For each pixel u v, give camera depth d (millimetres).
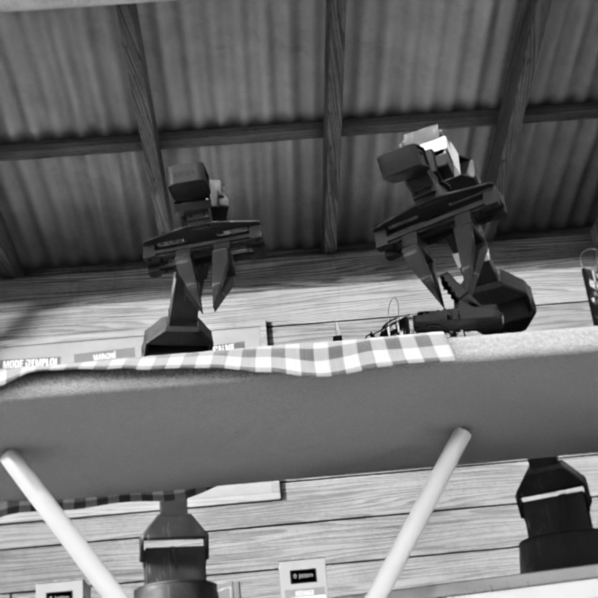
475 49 3435
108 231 4030
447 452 1286
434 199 1225
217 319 3840
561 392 1223
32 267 4178
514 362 1126
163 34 3253
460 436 1293
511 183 4030
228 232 1488
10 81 3372
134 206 3948
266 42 3319
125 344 3781
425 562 3490
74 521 3532
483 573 3477
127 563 3479
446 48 3431
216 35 3278
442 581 3465
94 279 3943
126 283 3937
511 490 3591
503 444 1381
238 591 3211
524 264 3987
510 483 3601
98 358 3757
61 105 3482
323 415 1219
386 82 3513
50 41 3251
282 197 3983
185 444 1265
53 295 3914
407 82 3519
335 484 3593
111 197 3893
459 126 3669
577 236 4039
